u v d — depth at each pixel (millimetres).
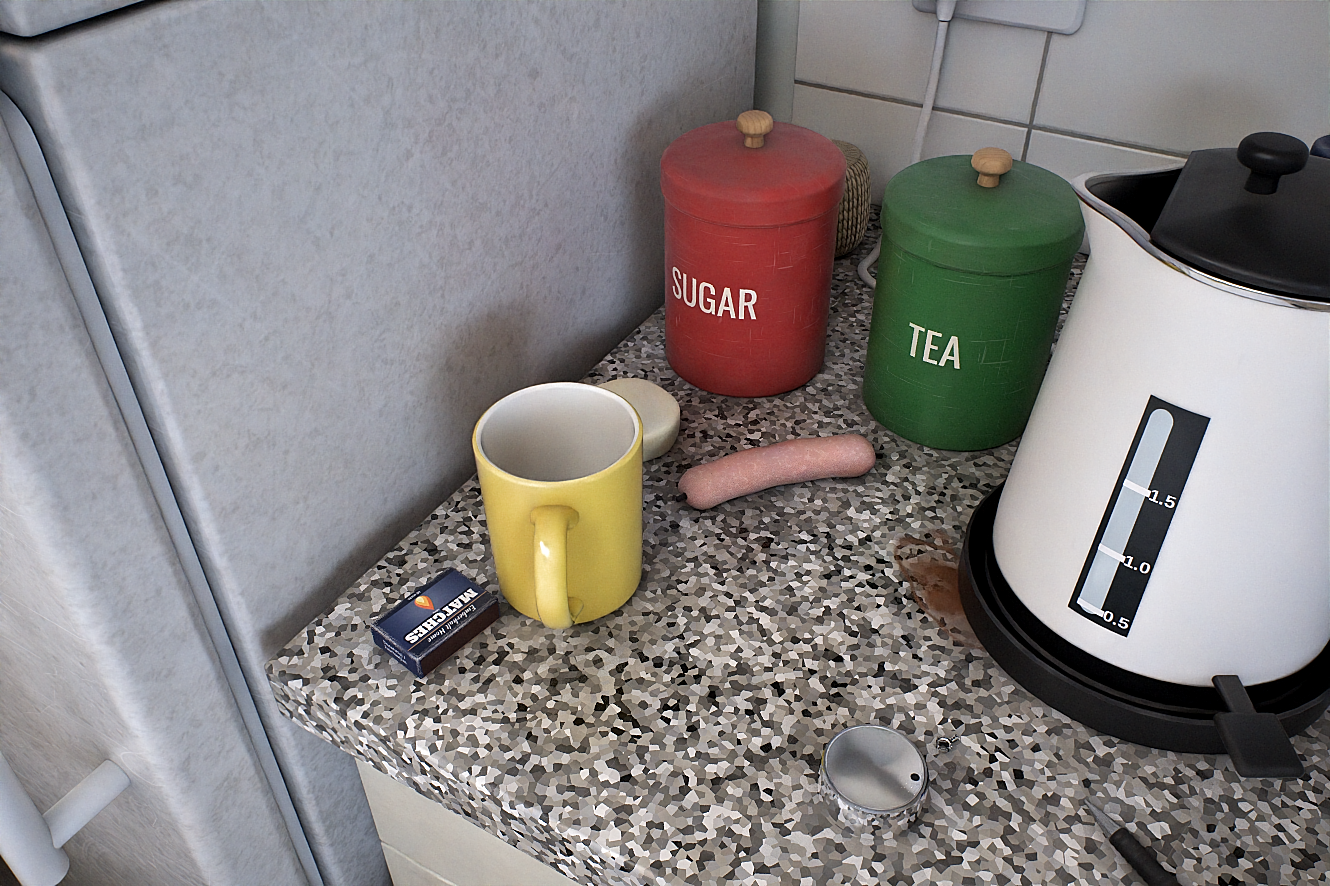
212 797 554
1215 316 391
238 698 566
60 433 413
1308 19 675
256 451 506
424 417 610
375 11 485
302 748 607
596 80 655
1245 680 466
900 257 597
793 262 634
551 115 626
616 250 740
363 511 589
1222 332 391
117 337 436
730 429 666
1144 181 457
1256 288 379
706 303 655
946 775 473
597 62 650
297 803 637
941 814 458
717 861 442
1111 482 445
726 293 644
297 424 524
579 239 694
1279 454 404
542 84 609
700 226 626
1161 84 738
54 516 424
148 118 404
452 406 630
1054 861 441
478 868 600
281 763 613
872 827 442
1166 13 713
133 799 569
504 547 519
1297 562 431
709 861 442
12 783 489
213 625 533
